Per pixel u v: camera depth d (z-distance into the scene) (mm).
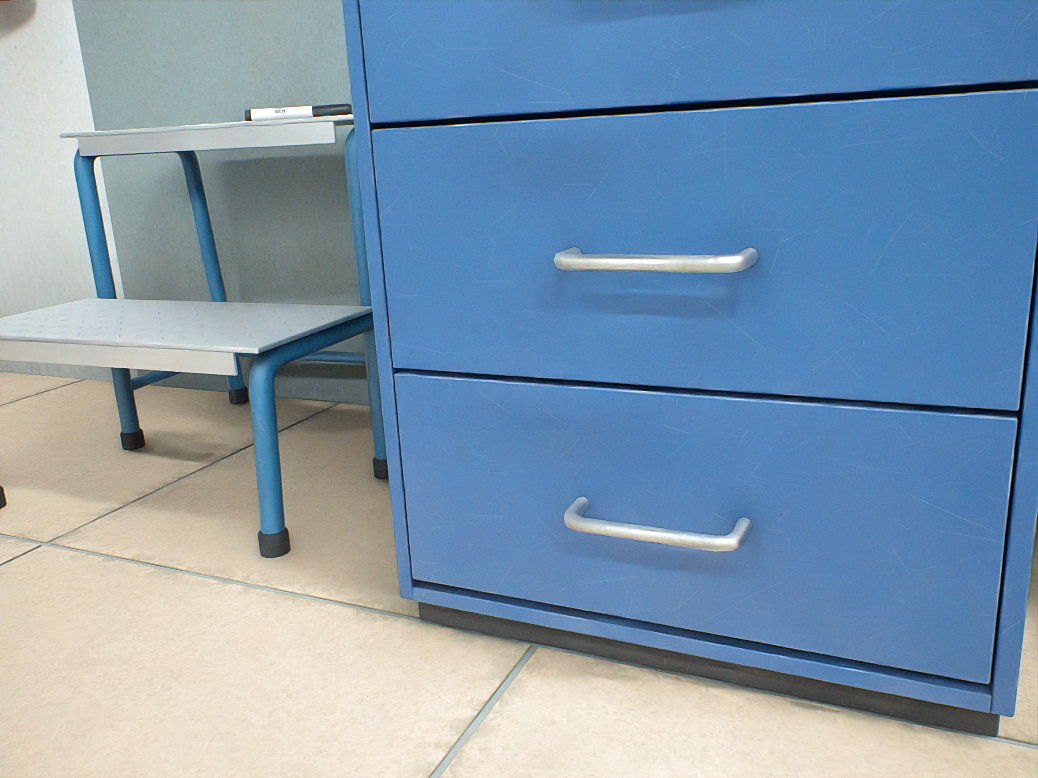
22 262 1718
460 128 631
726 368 597
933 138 510
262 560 931
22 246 1706
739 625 645
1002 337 523
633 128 580
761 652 646
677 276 594
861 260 544
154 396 1585
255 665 743
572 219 614
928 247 527
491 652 743
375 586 864
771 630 636
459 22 610
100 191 1583
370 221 685
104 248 1231
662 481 640
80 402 1571
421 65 630
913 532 576
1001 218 507
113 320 1066
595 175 599
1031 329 519
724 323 590
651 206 589
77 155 1196
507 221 635
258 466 919
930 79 503
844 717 640
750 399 597
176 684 722
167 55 1441
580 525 631
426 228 664
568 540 686
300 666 738
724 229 573
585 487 667
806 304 565
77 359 977
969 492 555
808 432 586
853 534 592
